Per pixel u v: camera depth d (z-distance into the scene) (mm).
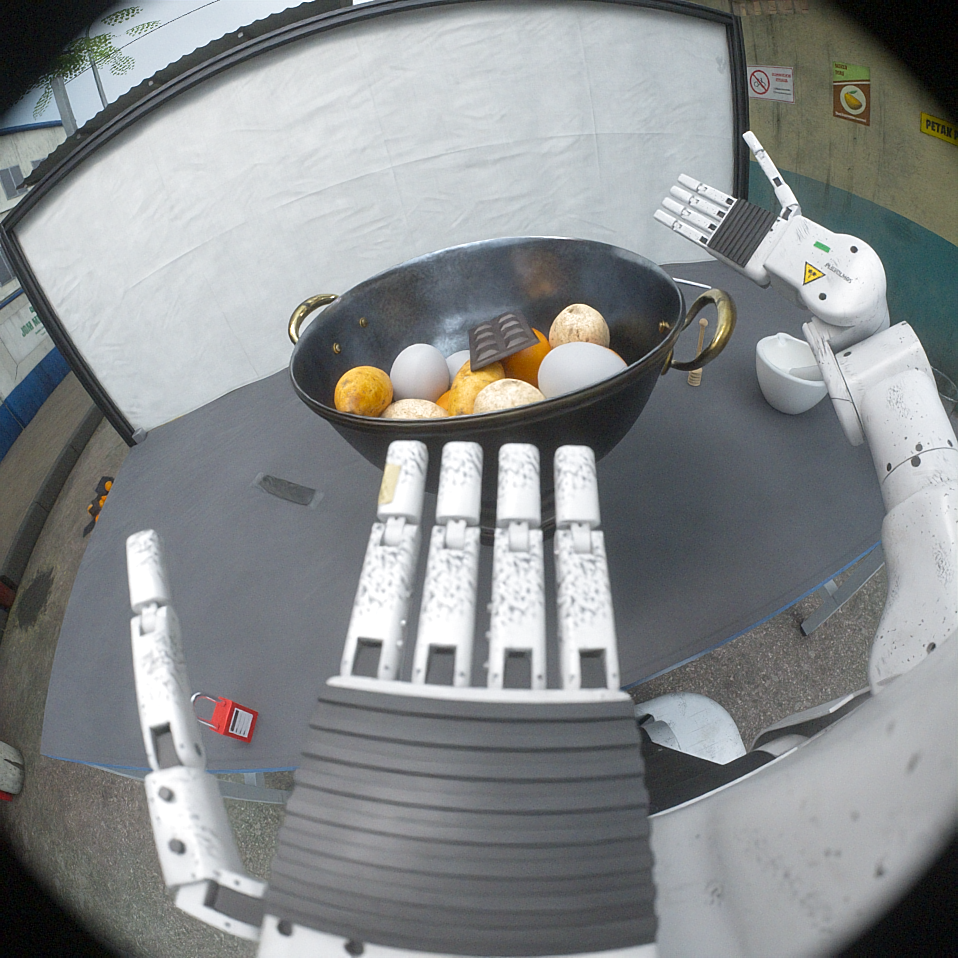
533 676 98
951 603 108
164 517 603
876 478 384
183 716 81
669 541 409
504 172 670
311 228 669
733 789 80
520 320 391
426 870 52
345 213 661
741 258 326
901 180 1031
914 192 988
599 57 503
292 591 457
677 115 605
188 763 72
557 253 419
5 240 356
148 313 656
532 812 62
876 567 640
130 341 682
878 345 206
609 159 678
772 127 1738
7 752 813
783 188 277
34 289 470
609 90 560
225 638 424
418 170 641
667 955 58
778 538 377
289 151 546
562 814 62
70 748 315
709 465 463
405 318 464
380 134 570
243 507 574
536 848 56
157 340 704
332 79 464
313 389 330
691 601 360
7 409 3501
